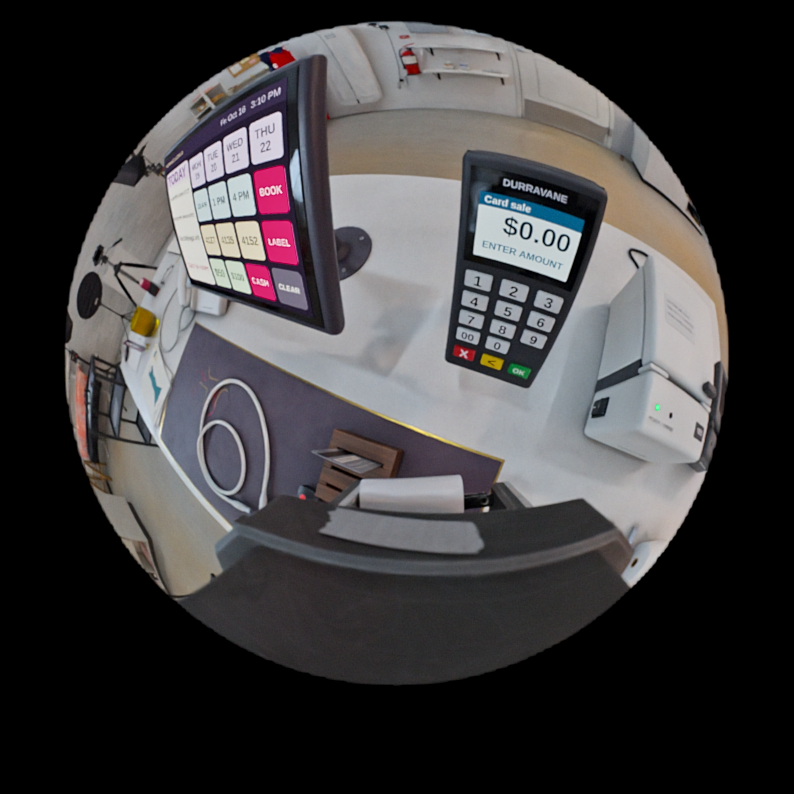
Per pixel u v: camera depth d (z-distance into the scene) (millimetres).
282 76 78
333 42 884
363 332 360
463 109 1731
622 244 302
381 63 1329
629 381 180
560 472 249
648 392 143
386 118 1906
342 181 485
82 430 1152
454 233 375
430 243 379
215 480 351
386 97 1823
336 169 1716
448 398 309
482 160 104
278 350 387
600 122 1002
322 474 284
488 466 274
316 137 115
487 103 1544
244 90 88
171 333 499
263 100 95
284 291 210
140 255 2166
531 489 253
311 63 71
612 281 293
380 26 648
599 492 224
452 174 1413
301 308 214
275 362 382
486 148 1449
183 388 430
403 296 362
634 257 291
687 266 828
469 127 1586
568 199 95
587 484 233
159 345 506
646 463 210
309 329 384
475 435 289
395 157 1599
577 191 90
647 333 163
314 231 159
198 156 144
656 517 168
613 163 1189
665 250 916
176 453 391
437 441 297
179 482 1247
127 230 1748
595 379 268
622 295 242
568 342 291
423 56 1148
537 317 154
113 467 1641
